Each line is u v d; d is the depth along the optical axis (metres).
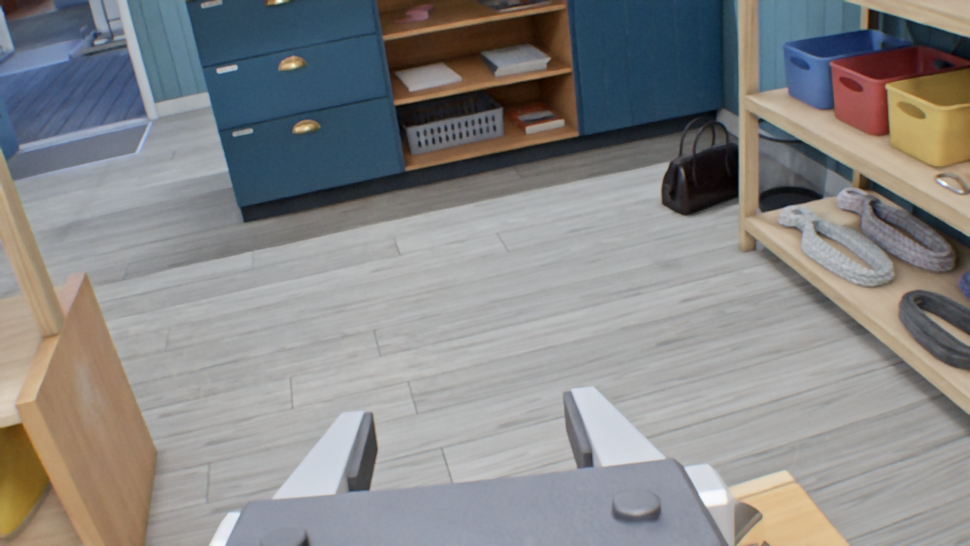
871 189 2.578
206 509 1.815
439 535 0.102
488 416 2.000
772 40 2.955
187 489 1.882
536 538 0.099
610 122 3.355
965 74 1.876
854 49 2.286
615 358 2.145
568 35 3.197
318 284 2.710
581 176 3.229
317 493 0.145
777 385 1.956
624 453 0.149
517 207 3.047
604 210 2.934
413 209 3.149
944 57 2.002
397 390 2.140
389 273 2.717
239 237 3.128
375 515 0.108
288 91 3.003
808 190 2.818
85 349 1.661
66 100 5.702
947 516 1.517
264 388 2.217
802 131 2.065
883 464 1.671
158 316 2.651
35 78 6.674
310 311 2.559
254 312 2.597
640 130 3.480
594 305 2.387
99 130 4.815
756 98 2.282
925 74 1.879
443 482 1.813
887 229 2.212
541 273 2.590
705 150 2.821
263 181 3.121
